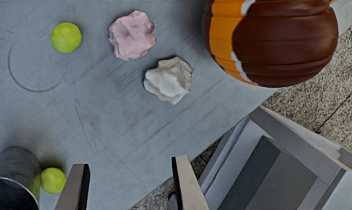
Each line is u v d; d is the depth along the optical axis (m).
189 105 0.390
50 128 0.362
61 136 0.367
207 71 0.383
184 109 0.390
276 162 0.772
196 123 0.398
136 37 0.325
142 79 0.369
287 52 0.241
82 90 0.358
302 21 0.232
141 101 0.376
